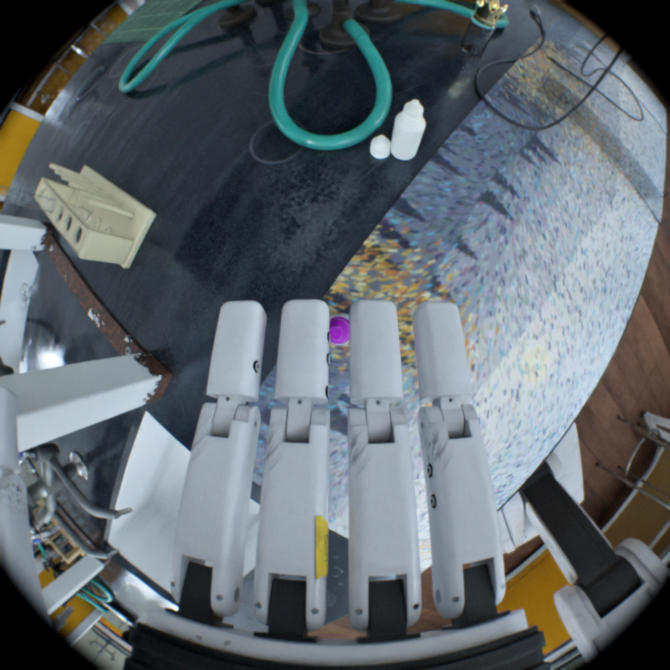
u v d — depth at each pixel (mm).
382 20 175
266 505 50
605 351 211
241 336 73
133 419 264
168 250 236
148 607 350
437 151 205
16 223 173
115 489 294
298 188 220
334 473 248
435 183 209
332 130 211
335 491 250
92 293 246
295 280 230
